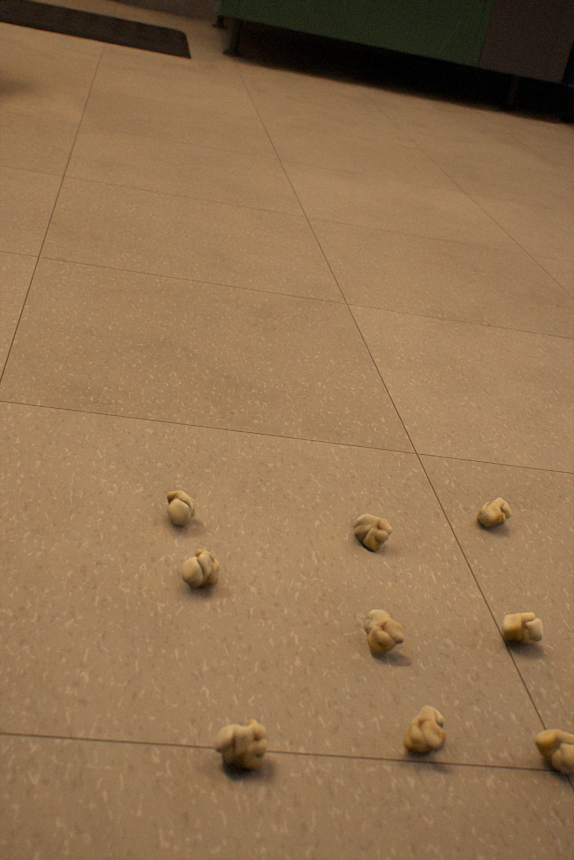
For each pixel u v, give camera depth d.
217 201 1.258
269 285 1.012
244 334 0.882
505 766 0.470
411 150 1.839
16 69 1.776
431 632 0.551
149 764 0.428
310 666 0.505
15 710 0.440
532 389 0.902
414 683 0.510
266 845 0.403
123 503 0.604
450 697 0.506
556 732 0.469
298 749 0.453
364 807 0.431
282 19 2.346
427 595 0.581
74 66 1.921
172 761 0.432
